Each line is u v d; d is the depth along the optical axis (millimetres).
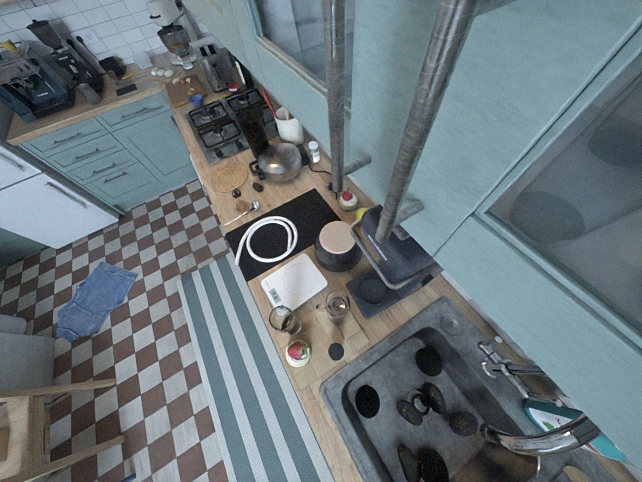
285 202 970
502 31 88
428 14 108
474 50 99
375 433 695
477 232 148
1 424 1035
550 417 488
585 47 72
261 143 1041
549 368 152
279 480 1187
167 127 1884
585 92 80
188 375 1479
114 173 1923
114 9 1622
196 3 527
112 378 1486
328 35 116
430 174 159
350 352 659
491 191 129
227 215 962
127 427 1364
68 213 1879
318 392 620
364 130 201
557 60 79
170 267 1899
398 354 796
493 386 591
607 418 132
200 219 2133
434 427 690
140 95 1611
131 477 1223
